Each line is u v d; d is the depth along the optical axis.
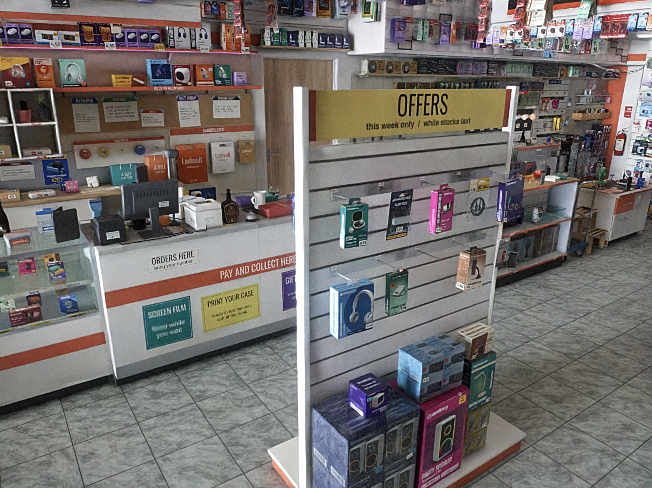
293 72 5.447
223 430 2.687
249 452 2.528
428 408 2.023
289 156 5.704
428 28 5.254
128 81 4.288
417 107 1.927
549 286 4.584
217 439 2.618
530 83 7.407
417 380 2.028
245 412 2.834
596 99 8.867
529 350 3.494
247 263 3.294
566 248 5.028
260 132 5.333
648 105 7.201
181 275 3.055
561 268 5.025
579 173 8.807
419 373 2.009
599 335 3.699
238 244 3.222
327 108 1.697
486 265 2.457
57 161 4.299
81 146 4.366
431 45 5.503
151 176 4.579
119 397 2.958
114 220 2.797
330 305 1.801
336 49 5.401
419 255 2.142
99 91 4.348
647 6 4.089
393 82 6.056
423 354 2.048
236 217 3.250
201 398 2.956
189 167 4.909
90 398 2.945
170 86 4.446
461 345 2.117
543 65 7.435
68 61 4.004
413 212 2.050
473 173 2.194
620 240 5.917
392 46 5.206
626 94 8.708
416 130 1.956
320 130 1.705
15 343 2.692
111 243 2.820
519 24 3.755
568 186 4.888
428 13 5.359
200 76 4.625
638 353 3.452
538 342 3.601
